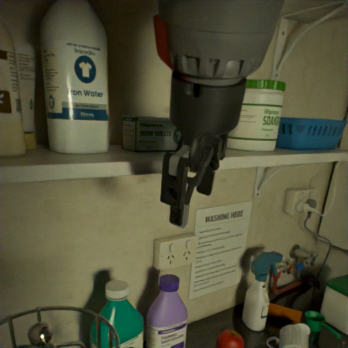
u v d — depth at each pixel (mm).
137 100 624
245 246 966
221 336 800
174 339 711
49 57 397
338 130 710
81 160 393
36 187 573
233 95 293
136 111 631
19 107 386
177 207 340
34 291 638
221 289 976
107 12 542
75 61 402
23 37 489
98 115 443
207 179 428
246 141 604
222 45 249
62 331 706
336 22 864
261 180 902
